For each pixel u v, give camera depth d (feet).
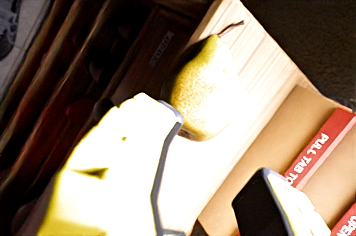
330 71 1.932
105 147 0.180
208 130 0.763
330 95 1.882
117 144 0.191
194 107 0.736
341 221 1.051
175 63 0.946
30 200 2.099
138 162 0.191
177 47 1.090
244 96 1.162
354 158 1.097
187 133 0.815
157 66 1.147
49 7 3.079
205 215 1.414
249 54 1.053
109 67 1.992
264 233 0.272
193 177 1.259
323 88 1.929
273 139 1.297
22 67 3.019
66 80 1.970
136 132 0.221
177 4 1.182
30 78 3.113
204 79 0.744
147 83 1.159
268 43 1.077
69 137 2.205
